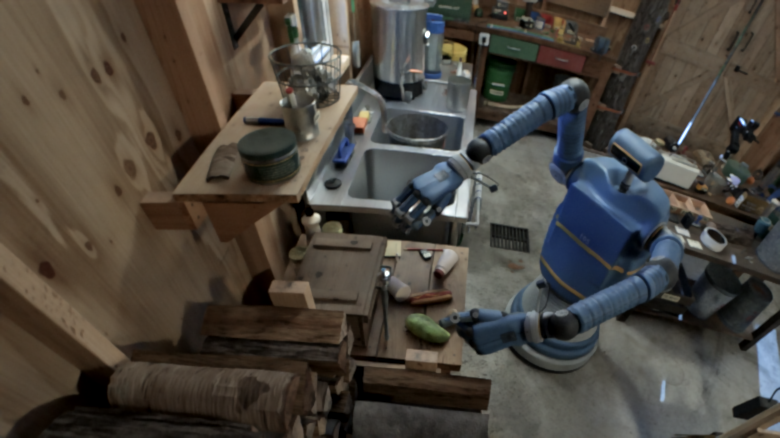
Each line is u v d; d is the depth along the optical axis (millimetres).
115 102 480
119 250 574
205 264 867
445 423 844
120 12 433
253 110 724
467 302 2303
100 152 481
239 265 1046
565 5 2553
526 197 2845
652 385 2274
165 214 625
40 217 410
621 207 1325
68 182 440
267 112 725
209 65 677
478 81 2834
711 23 2548
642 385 2261
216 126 676
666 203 1285
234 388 515
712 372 2412
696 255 1807
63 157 421
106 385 581
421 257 1314
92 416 434
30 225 398
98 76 436
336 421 938
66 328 425
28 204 388
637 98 3304
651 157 1098
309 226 1168
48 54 354
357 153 1419
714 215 1989
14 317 390
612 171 1315
